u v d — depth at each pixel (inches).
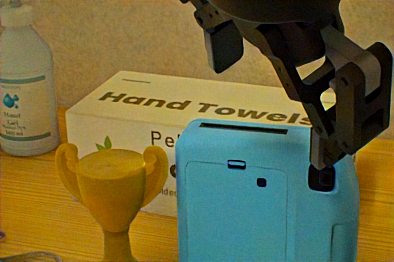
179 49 35.45
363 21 32.72
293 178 21.89
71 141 28.81
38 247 26.97
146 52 35.96
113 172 22.17
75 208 29.28
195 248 23.46
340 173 21.58
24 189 30.66
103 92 30.01
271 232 22.67
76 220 28.52
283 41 16.15
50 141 33.35
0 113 32.76
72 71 37.37
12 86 31.97
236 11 14.82
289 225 22.45
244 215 22.67
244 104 28.72
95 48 36.60
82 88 37.55
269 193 22.23
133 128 27.76
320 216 21.98
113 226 22.81
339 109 15.79
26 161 32.82
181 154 22.45
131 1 35.27
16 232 27.86
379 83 15.36
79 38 36.65
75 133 28.63
